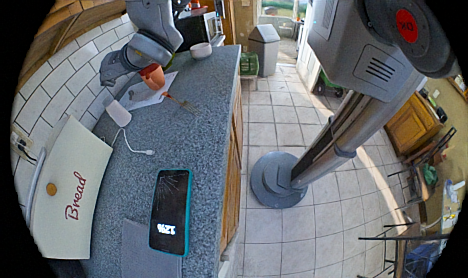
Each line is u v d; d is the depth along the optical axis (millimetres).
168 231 153
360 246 622
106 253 115
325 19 143
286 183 927
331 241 732
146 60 150
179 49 728
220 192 214
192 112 305
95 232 136
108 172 228
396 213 659
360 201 870
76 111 240
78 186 132
